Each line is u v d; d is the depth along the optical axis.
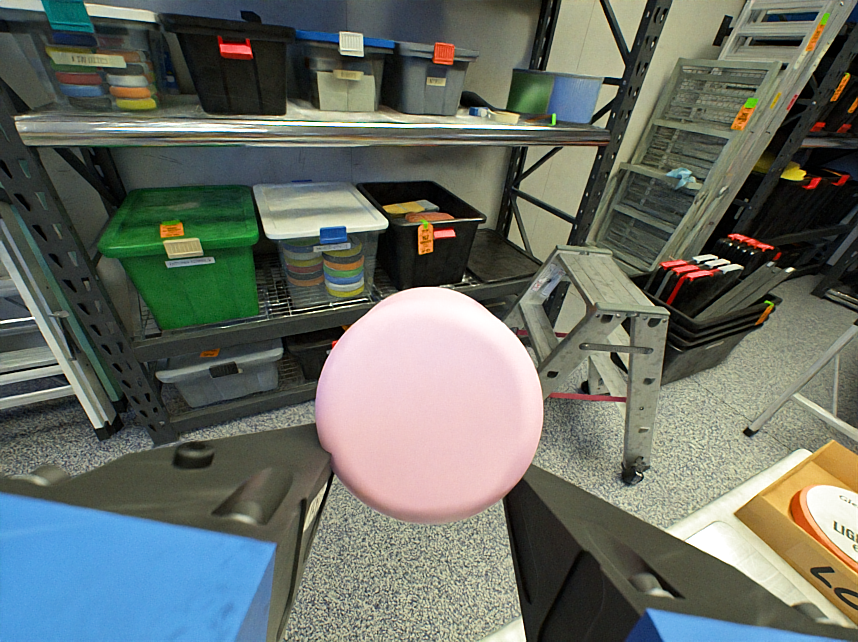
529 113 1.549
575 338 1.047
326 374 0.080
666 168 2.289
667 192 2.219
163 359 1.315
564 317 2.357
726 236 2.421
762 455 1.576
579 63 1.867
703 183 1.978
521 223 2.075
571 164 2.218
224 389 1.422
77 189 1.346
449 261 1.542
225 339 1.263
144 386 1.235
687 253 2.297
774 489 0.600
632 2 1.796
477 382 0.078
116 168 1.338
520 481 0.092
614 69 1.968
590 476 1.430
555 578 0.067
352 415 0.079
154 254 1.056
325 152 1.622
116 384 1.483
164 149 1.385
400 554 1.151
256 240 1.146
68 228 0.910
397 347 0.078
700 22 2.016
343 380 0.079
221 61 0.886
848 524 0.527
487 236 2.104
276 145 0.992
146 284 1.101
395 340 0.078
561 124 1.425
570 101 1.362
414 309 0.079
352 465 0.079
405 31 1.483
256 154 1.518
